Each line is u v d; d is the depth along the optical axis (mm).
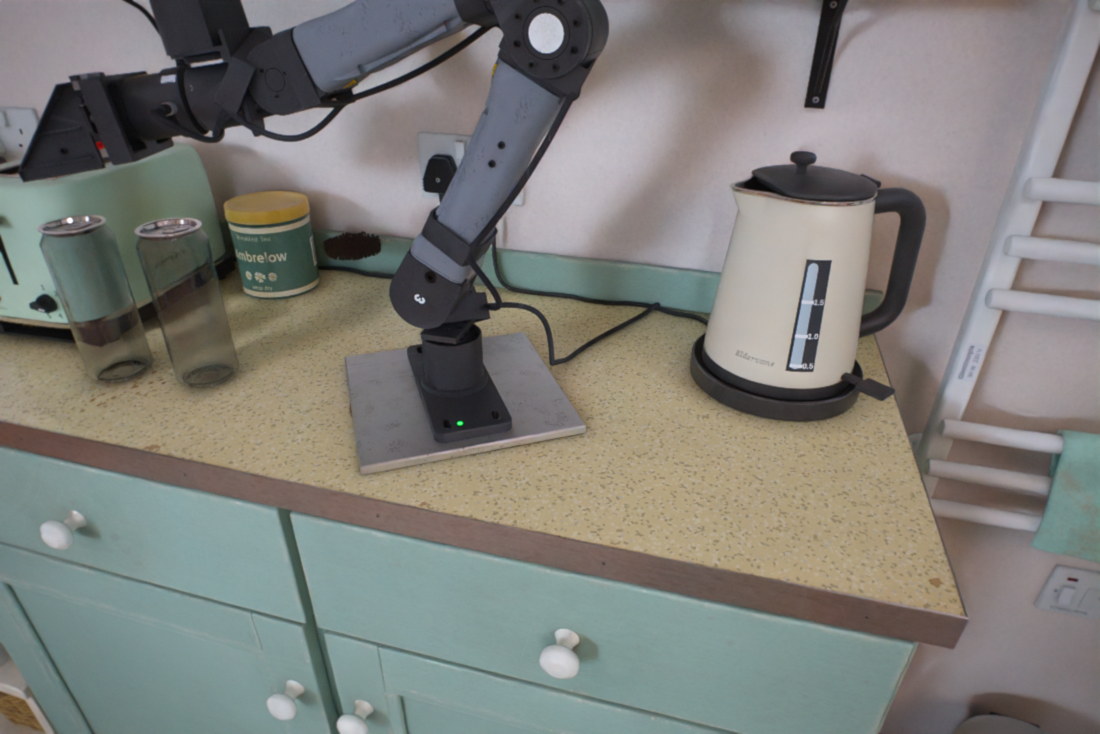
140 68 970
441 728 725
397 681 687
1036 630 1037
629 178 865
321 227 1021
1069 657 1046
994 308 734
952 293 829
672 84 798
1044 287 798
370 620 648
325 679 750
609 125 840
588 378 749
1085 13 606
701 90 793
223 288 952
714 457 626
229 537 643
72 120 572
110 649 842
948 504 869
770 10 736
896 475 607
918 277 831
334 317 875
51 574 773
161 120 549
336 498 576
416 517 561
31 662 909
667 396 719
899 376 898
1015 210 700
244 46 570
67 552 738
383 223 990
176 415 669
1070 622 1014
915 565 510
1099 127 707
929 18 701
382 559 598
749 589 504
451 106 880
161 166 833
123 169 781
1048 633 1034
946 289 829
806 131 785
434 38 529
